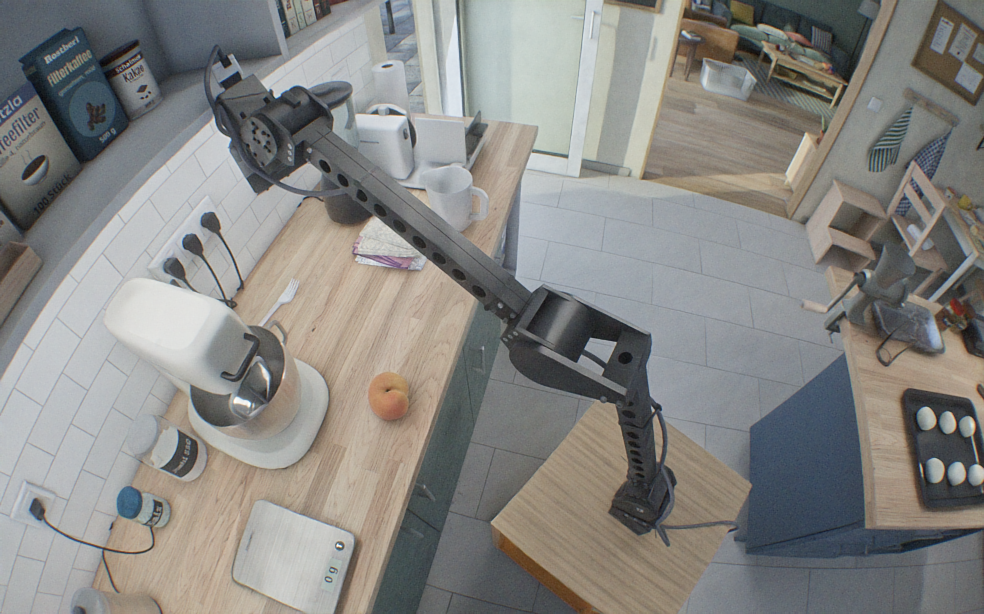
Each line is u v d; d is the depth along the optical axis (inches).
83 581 19.95
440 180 40.67
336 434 30.06
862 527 27.88
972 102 44.45
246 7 18.43
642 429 18.37
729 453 62.02
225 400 27.78
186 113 17.53
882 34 48.13
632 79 81.96
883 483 24.59
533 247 89.51
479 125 47.56
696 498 30.12
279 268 40.03
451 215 39.57
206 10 18.62
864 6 131.07
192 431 29.82
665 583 26.42
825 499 35.57
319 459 28.89
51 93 12.05
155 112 18.61
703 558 27.20
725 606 47.68
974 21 31.70
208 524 25.43
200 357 18.86
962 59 39.63
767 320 77.23
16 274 10.02
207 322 19.62
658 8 66.00
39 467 17.48
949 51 40.61
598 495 30.95
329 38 40.69
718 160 110.85
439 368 33.21
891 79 54.32
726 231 92.56
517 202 65.76
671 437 33.37
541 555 28.45
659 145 114.17
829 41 155.59
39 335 17.60
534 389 70.65
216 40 20.59
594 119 93.65
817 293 81.16
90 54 13.40
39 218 13.66
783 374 69.84
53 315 18.62
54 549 17.74
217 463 28.34
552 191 100.54
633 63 78.68
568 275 84.83
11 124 10.42
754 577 49.57
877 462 25.78
